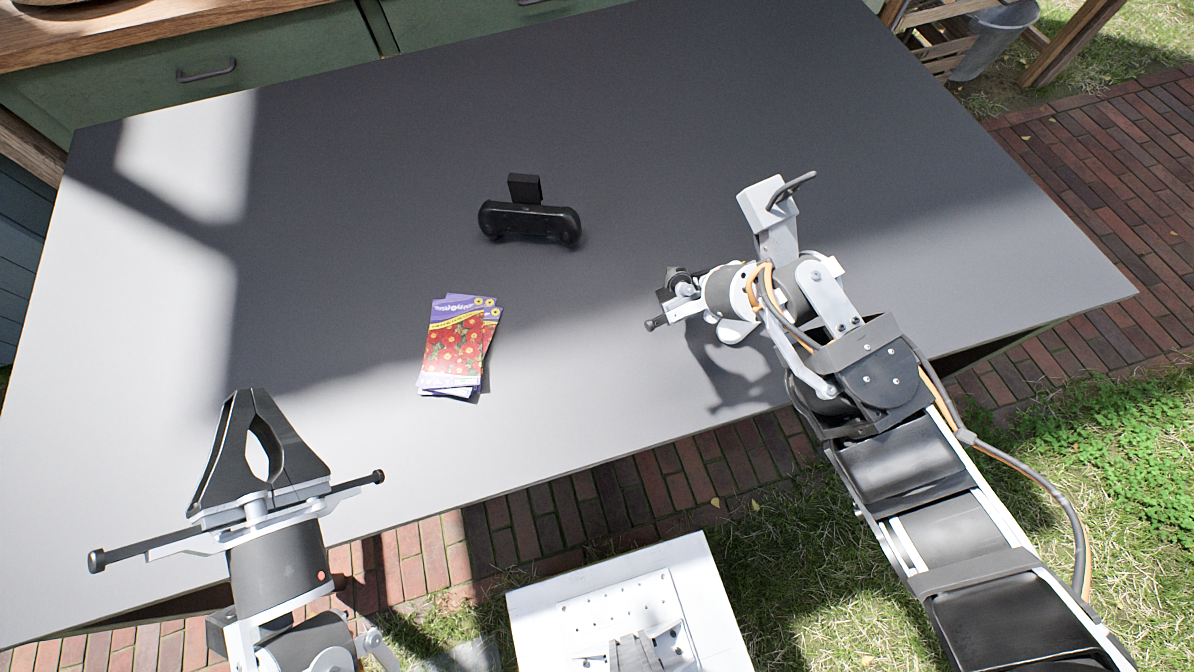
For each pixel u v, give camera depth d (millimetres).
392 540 1293
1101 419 1319
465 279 695
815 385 349
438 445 590
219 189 795
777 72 856
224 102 890
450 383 605
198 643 1208
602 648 719
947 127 780
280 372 644
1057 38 1759
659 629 725
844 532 1238
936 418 342
